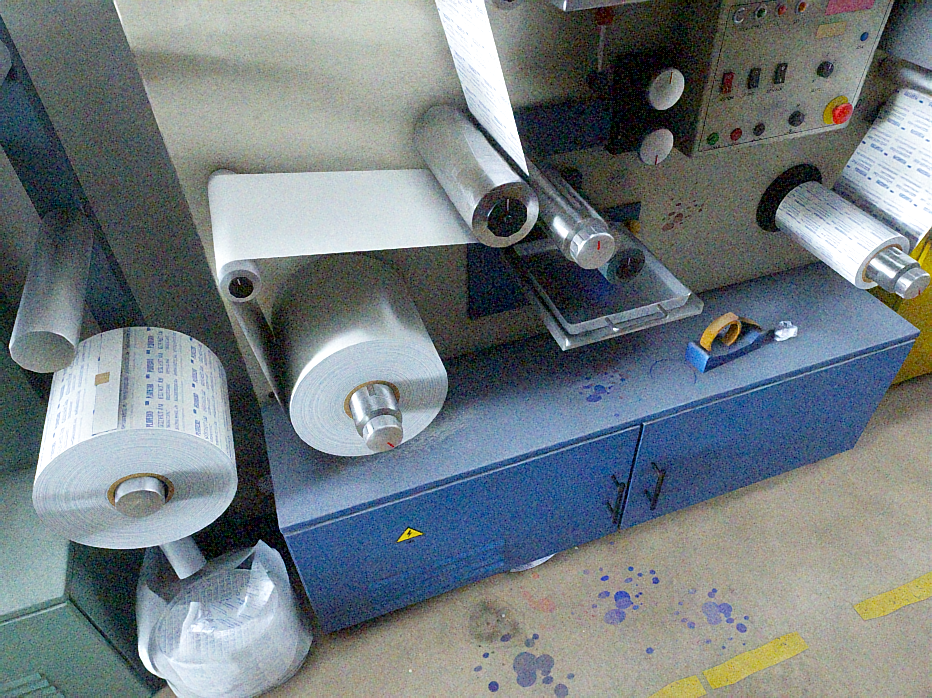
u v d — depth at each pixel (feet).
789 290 5.209
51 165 2.998
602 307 3.777
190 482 3.330
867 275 4.251
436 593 4.763
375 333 3.190
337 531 3.864
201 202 3.349
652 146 3.725
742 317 4.587
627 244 3.419
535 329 4.812
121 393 3.148
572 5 2.331
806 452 5.432
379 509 3.870
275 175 3.250
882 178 4.445
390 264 3.998
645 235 4.593
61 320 2.544
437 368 3.427
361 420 3.216
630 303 3.800
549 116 3.650
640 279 3.972
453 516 4.194
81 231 3.056
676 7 3.577
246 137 3.221
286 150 3.331
